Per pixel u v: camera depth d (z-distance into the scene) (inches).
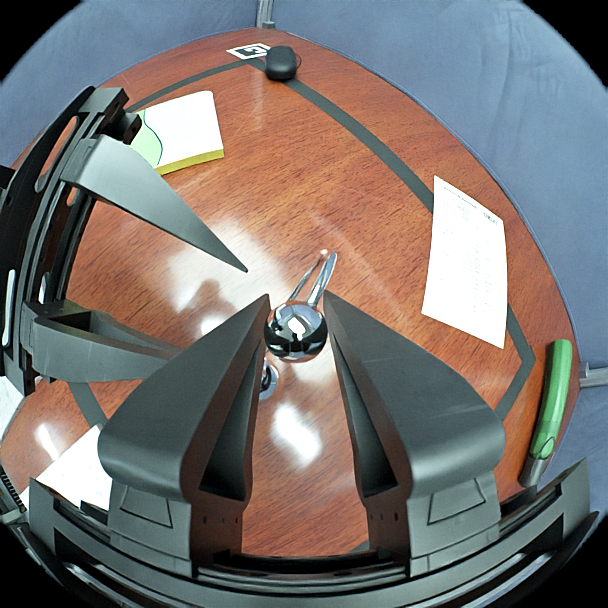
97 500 5.53
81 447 6.10
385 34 10.25
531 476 7.45
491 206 12.35
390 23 8.96
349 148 11.36
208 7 9.98
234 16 12.72
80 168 2.11
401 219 10.74
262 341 3.48
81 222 3.33
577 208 7.85
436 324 9.85
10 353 2.23
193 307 8.67
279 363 8.68
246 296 9.03
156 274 8.71
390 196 10.96
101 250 8.53
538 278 11.92
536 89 5.28
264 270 9.33
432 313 9.90
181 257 8.99
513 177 11.83
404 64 11.92
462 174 12.51
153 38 10.32
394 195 11.02
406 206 10.98
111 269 8.45
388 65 12.92
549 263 12.30
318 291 3.23
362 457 2.42
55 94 7.41
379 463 2.42
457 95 10.75
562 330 11.59
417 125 13.02
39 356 2.09
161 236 9.05
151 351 3.22
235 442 2.58
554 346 9.78
